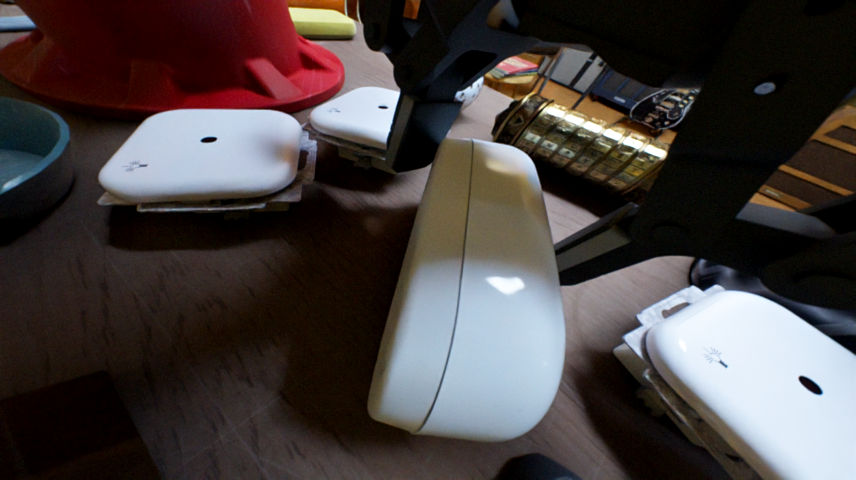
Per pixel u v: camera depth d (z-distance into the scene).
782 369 0.074
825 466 0.058
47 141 0.114
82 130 0.140
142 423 0.071
